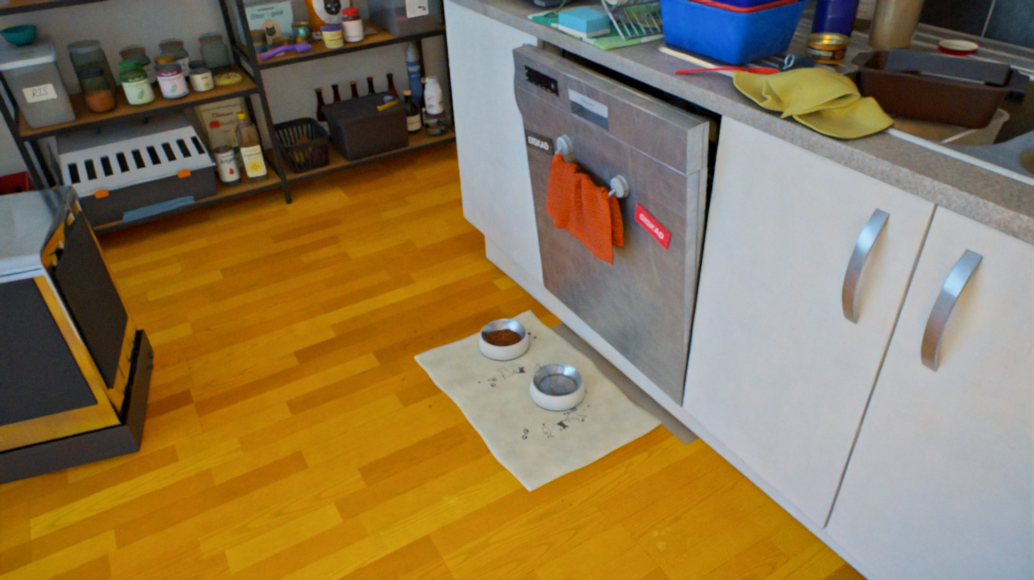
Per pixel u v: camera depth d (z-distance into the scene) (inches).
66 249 63.38
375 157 117.49
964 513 41.84
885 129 40.92
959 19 55.27
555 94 60.65
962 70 45.26
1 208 64.71
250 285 94.72
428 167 122.80
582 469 66.97
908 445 43.77
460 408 74.13
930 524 44.28
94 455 68.70
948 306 37.10
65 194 66.77
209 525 63.31
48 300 59.29
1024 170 36.09
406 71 128.84
